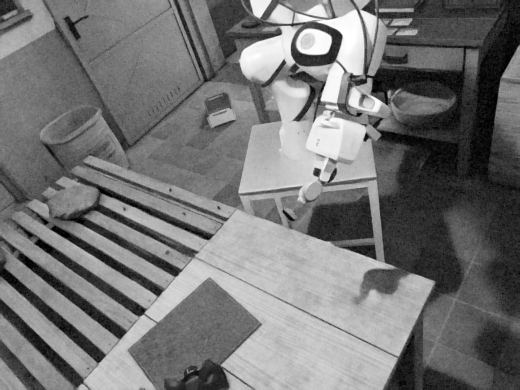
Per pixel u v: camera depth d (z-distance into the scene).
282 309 1.006
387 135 2.683
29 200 3.284
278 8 1.074
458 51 1.808
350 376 0.851
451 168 2.325
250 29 2.461
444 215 2.104
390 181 2.376
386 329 0.903
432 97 2.437
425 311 1.767
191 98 3.808
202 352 0.975
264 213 2.458
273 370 0.903
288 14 1.086
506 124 1.886
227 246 1.205
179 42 3.629
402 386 1.282
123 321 1.107
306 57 0.789
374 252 2.052
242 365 0.930
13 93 2.804
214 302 1.069
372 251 2.059
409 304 0.930
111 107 3.213
